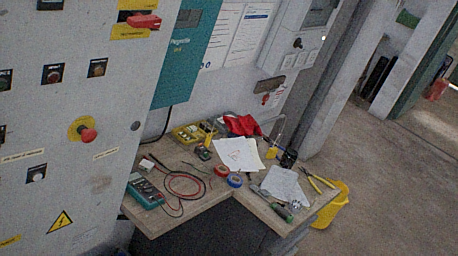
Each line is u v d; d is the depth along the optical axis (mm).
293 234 1862
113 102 1112
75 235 1321
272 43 2065
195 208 1551
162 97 1532
